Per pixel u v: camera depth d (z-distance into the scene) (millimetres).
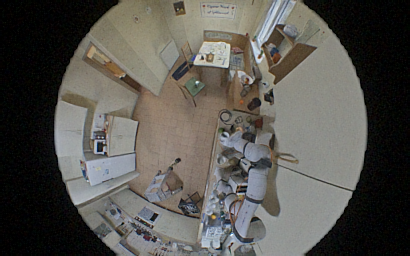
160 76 1684
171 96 1888
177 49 1823
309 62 93
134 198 1246
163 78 1836
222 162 707
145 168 1655
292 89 205
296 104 193
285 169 204
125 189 1339
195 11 628
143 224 656
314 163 100
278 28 225
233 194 343
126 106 1559
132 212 793
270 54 473
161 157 1700
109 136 869
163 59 1442
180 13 630
